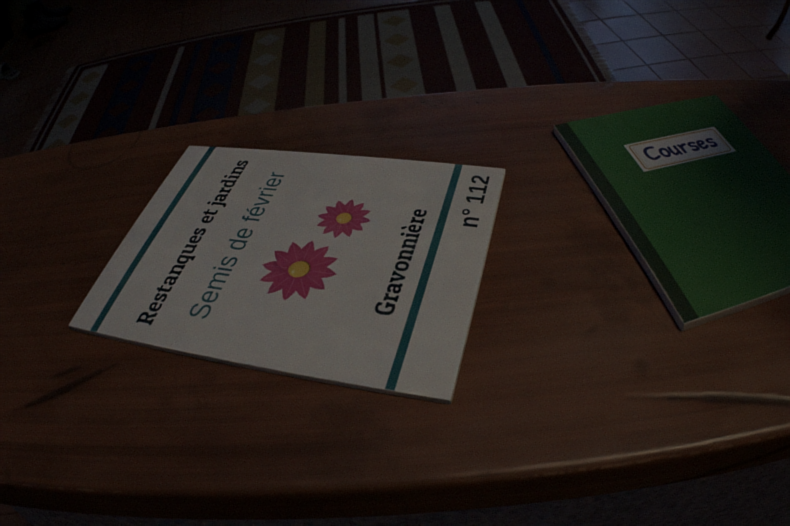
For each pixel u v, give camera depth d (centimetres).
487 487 36.6
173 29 308.0
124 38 311.0
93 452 39.2
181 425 40.2
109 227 54.0
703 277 42.6
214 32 298.0
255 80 260.4
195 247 50.3
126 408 41.4
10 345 46.1
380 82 248.3
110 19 333.1
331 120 60.6
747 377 37.8
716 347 39.7
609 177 50.3
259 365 42.2
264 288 46.7
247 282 47.2
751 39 253.8
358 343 42.6
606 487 37.5
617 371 39.6
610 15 272.1
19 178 61.4
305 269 47.5
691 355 39.6
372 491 36.6
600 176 50.5
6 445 39.8
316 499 37.2
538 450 36.7
